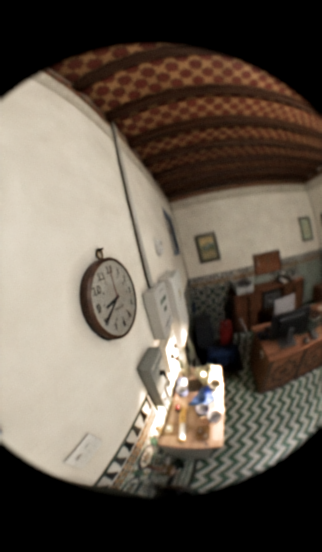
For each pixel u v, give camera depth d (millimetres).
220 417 443
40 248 240
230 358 1503
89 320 321
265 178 1823
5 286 153
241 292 2250
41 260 240
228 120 636
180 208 2739
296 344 771
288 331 849
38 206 234
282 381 796
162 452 353
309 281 1939
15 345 140
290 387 696
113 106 509
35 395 125
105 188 533
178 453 361
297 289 1816
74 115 295
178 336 973
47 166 242
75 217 355
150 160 1336
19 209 185
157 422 454
